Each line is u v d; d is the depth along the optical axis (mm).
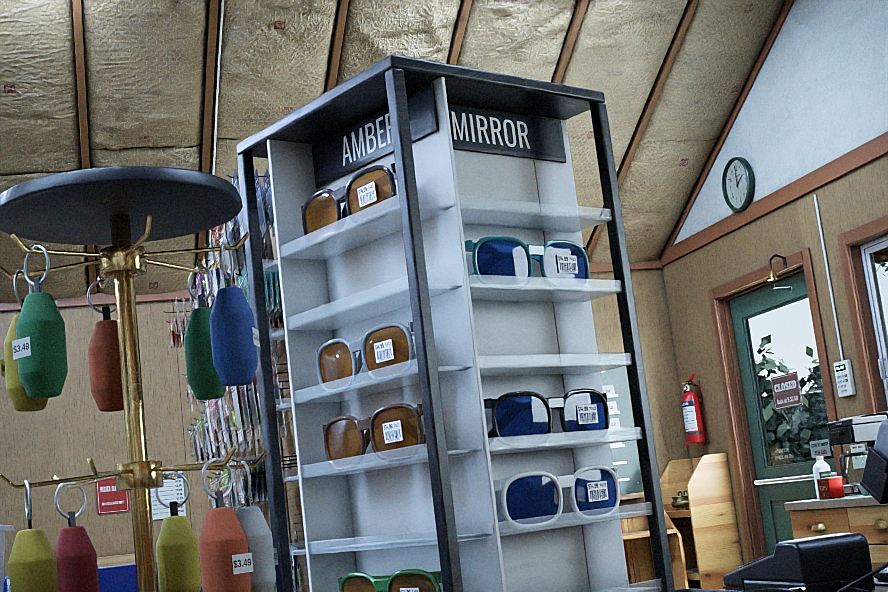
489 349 1073
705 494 7158
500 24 5990
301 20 5671
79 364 6871
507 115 1141
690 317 7579
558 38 6171
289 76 5946
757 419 7037
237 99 5999
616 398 7638
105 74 5697
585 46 6215
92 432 6820
